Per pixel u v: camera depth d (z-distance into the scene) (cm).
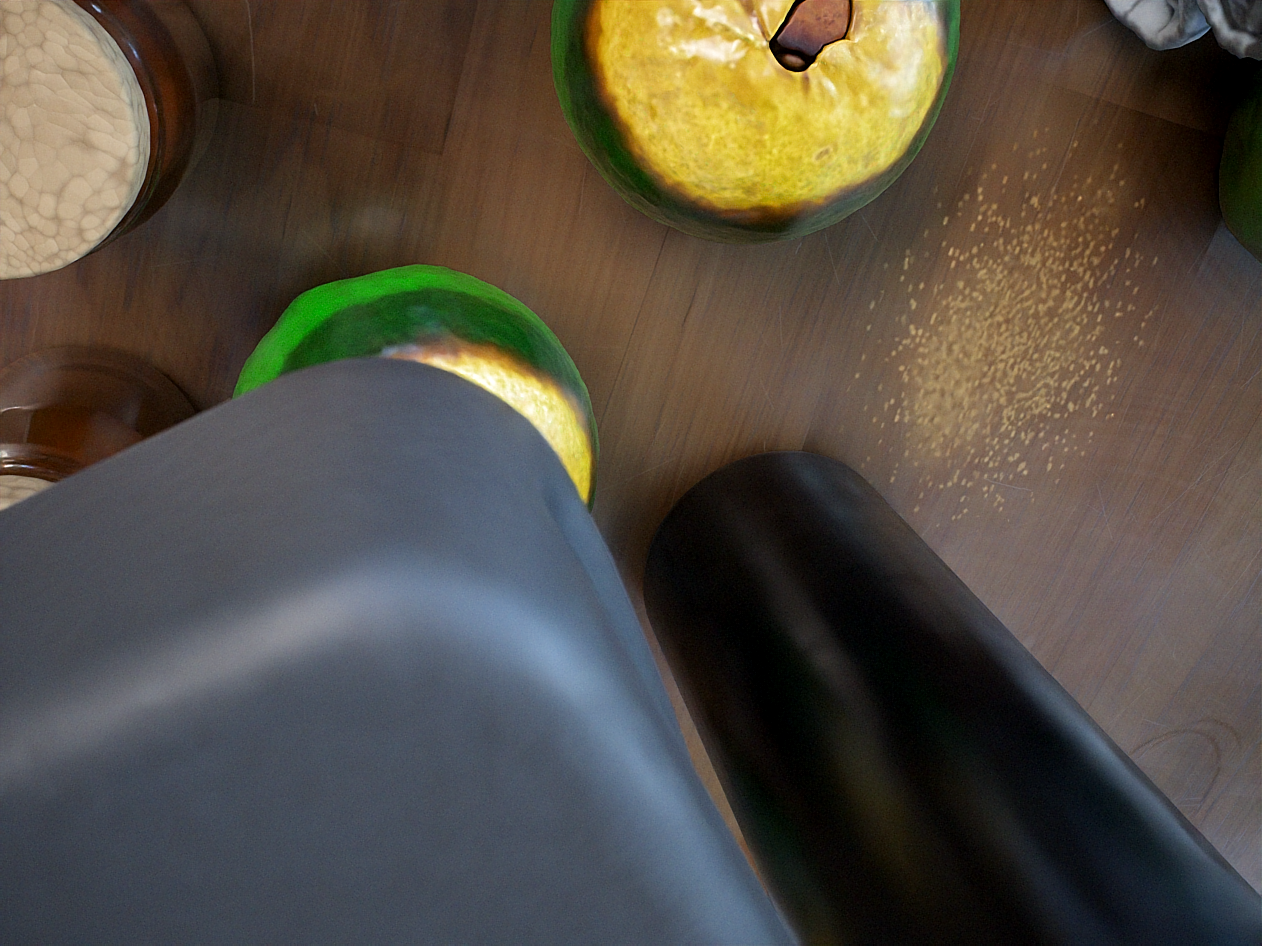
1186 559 34.4
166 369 24.0
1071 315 29.2
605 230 25.0
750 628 22.6
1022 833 15.9
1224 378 31.5
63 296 22.8
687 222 19.8
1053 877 15.1
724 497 26.5
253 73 21.8
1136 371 30.6
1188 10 22.4
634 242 25.3
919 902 15.9
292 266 23.7
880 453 29.7
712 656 23.4
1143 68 26.4
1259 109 24.5
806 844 18.5
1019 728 17.9
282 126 22.4
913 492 30.6
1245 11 20.9
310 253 23.7
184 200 22.5
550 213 24.6
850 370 28.3
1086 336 29.6
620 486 28.2
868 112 17.5
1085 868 15.1
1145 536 33.5
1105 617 34.7
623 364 26.7
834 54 16.9
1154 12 23.8
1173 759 38.9
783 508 25.2
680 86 17.1
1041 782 16.7
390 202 23.6
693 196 18.7
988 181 26.8
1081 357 29.9
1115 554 33.6
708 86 17.0
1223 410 32.0
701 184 18.4
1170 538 33.8
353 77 22.3
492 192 24.0
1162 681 36.8
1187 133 27.5
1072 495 32.0
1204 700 37.8
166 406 24.4
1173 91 26.9
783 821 19.3
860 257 26.9
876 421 29.2
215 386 24.5
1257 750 39.9
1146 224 28.5
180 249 23.0
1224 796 40.7
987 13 24.9
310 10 21.5
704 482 27.5
